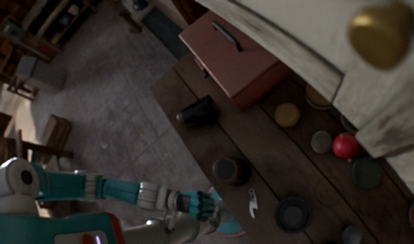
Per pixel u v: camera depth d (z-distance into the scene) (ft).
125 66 7.757
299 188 1.658
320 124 1.743
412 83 0.273
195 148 2.187
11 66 10.521
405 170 0.454
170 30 4.664
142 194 1.324
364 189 1.415
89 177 1.483
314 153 1.694
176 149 5.637
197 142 2.199
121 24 9.062
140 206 1.281
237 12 0.799
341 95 0.576
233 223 3.976
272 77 1.817
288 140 1.825
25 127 11.138
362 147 1.524
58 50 11.232
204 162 2.097
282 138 1.853
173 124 2.396
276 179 1.764
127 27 8.709
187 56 2.639
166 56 6.933
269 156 1.854
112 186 1.466
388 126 0.393
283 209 1.328
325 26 0.442
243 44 1.800
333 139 1.656
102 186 1.497
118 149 6.555
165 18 4.335
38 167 1.037
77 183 1.344
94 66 8.868
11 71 10.740
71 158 7.603
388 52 0.194
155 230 1.771
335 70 0.531
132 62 7.642
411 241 1.055
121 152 6.458
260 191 1.787
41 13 9.515
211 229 2.948
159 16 4.210
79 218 1.083
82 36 10.784
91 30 10.455
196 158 2.147
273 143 1.874
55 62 11.603
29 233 0.696
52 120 7.680
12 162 0.851
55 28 10.898
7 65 10.249
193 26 2.137
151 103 6.535
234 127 2.082
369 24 0.194
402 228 1.143
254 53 1.726
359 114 0.546
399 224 1.170
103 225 1.215
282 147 1.829
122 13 7.336
